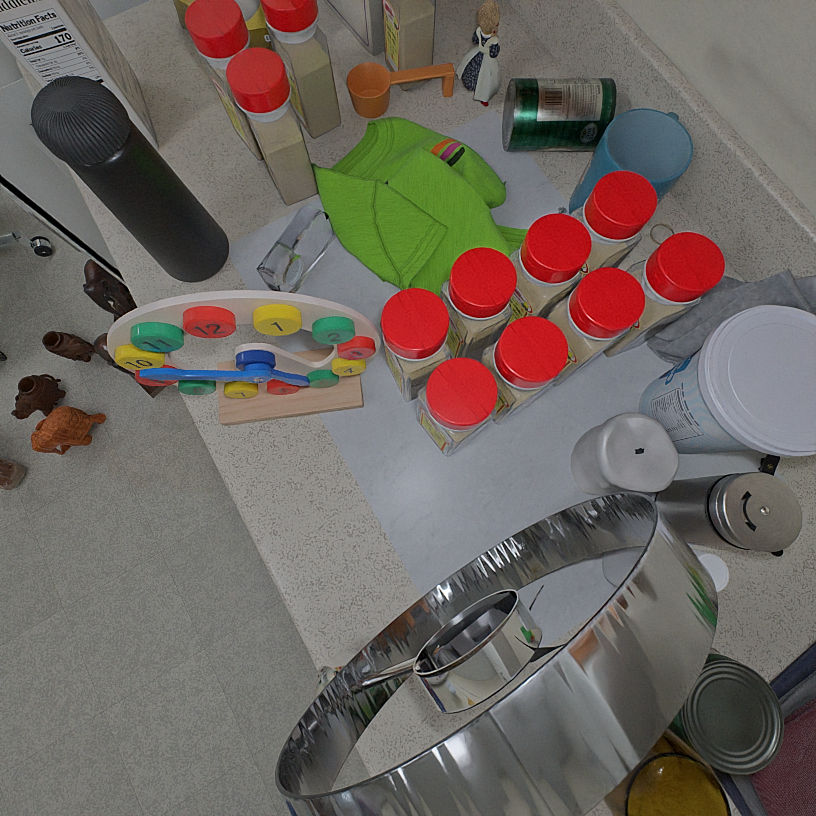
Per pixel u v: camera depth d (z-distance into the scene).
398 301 0.347
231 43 0.420
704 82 0.456
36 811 1.169
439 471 0.460
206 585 1.295
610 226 0.368
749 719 0.313
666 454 0.391
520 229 0.519
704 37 0.435
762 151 0.442
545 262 0.354
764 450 0.331
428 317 0.343
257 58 0.403
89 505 1.349
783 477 0.458
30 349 1.465
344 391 0.467
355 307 0.503
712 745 0.310
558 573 0.437
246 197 0.538
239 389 0.427
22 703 1.227
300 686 1.234
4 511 1.346
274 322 0.293
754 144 0.445
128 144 0.352
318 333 0.320
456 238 0.486
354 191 0.498
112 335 0.301
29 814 1.168
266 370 0.365
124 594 1.290
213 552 1.316
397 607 0.432
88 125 0.322
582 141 0.511
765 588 0.434
